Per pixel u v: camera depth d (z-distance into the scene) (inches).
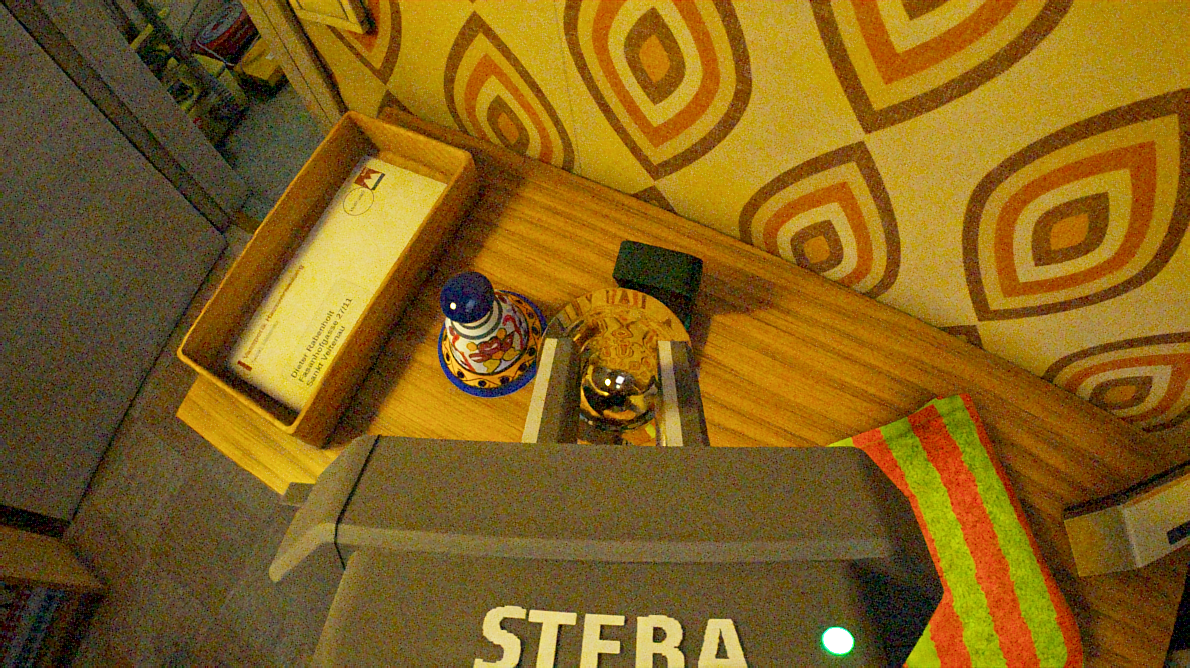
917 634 4.19
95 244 48.93
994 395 17.77
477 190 21.14
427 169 22.04
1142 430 16.81
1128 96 9.19
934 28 10.58
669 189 19.98
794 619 3.42
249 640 49.79
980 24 9.94
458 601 3.57
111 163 47.55
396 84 22.10
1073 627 13.78
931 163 13.52
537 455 4.47
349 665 3.18
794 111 14.47
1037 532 16.14
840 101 13.45
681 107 16.36
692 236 20.50
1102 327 14.51
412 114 23.54
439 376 19.45
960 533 15.23
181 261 59.49
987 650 14.03
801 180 16.48
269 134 70.40
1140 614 14.76
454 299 16.44
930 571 3.98
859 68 12.38
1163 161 9.72
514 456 4.46
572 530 3.91
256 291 20.62
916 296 18.11
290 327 20.13
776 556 3.77
